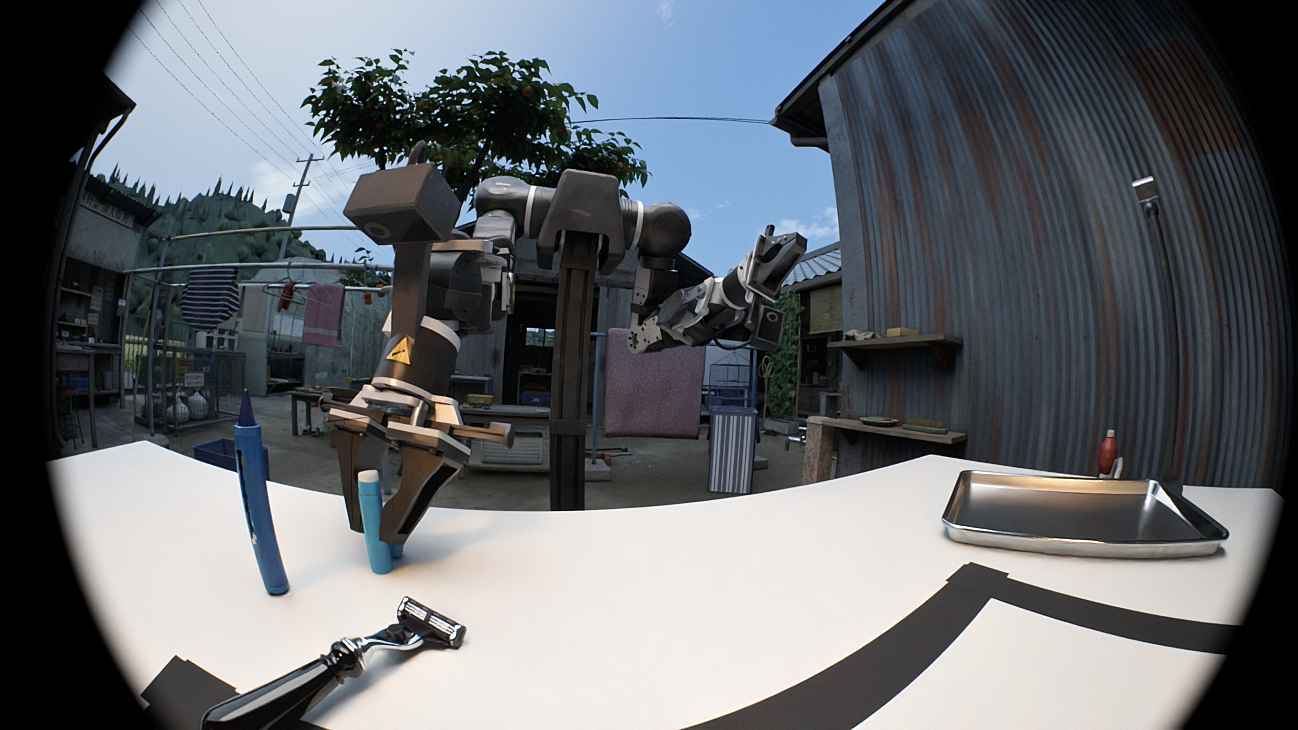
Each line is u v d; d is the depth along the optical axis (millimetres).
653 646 143
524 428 4851
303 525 161
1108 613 57
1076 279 524
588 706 98
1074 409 525
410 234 182
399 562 171
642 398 3016
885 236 1197
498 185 529
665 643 146
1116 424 397
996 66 599
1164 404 257
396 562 169
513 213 542
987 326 815
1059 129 474
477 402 2620
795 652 134
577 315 589
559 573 207
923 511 302
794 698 101
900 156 1092
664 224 624
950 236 933
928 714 70
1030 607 105
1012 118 620
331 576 126
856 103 1269
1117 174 335
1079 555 123
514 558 216
